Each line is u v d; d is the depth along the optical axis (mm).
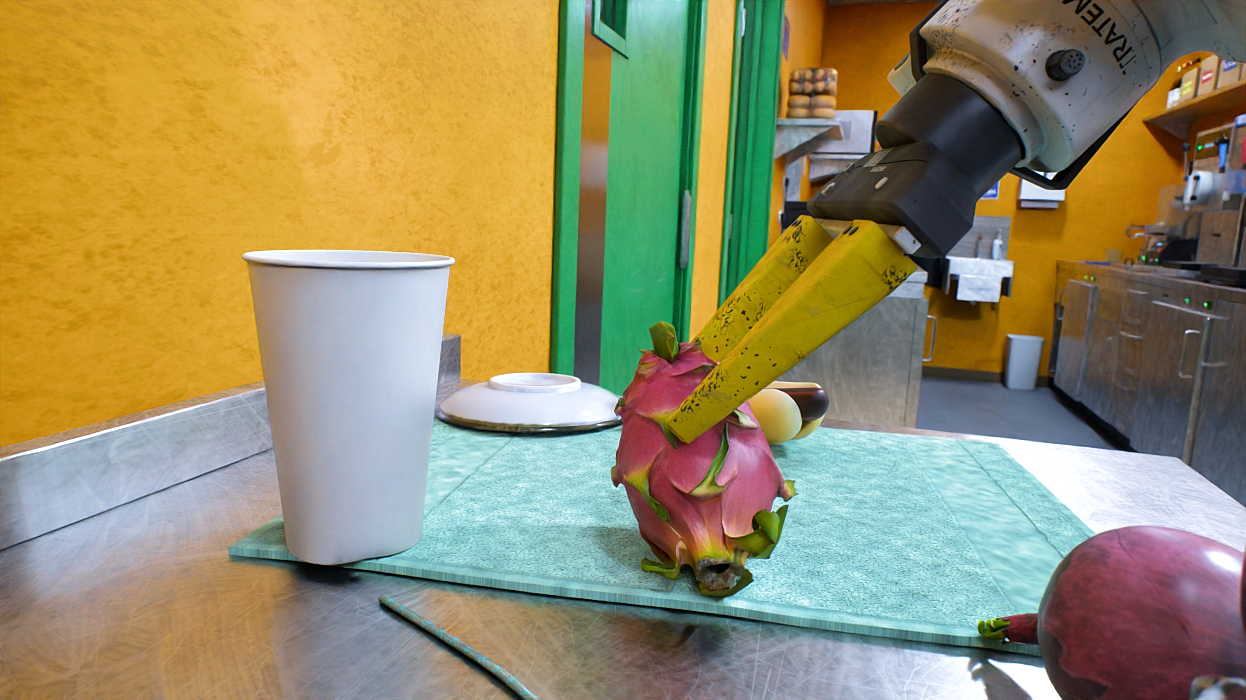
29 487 361
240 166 495
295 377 321
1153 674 214
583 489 449
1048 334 5456
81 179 396
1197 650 210
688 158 1733
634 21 1304
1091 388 4398
